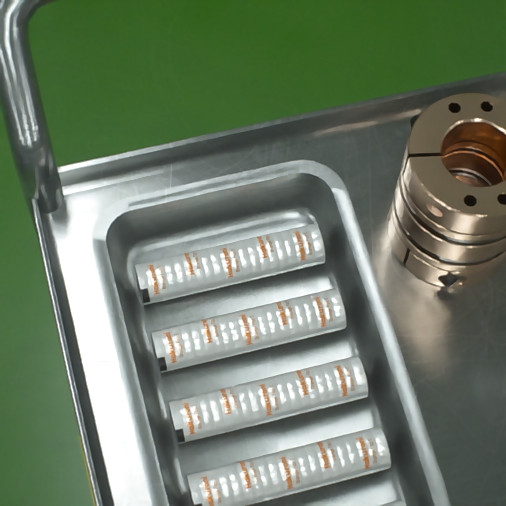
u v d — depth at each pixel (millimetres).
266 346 721
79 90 1828
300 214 774
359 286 724
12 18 706
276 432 713
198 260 731
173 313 744
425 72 1858
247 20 1892
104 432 712
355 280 729
